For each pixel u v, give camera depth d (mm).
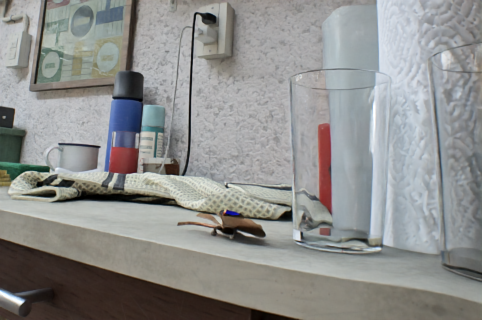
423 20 289
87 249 287
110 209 421
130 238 267
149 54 1065
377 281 181
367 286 183
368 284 183
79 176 524
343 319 185
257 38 890
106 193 527
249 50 896
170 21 1045
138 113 975
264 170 822
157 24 1069
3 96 1421
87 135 1140
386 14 322
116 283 293
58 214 350
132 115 963
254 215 434
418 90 284
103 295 298
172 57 1018
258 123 850
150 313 271
